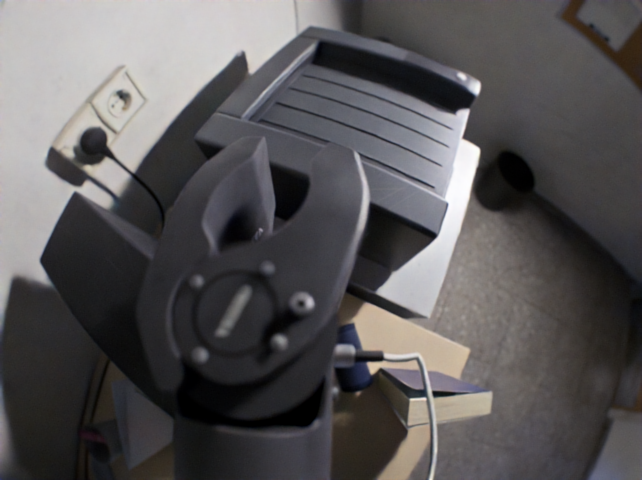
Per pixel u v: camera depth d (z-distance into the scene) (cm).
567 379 108.8
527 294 120.9
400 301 47.4
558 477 91.8
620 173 73.8
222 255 8.0
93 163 26.1
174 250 7.9
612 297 120.9
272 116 36.5
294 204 38.8
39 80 12.0
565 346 113.6
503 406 106.8
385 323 44.5
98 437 30.2
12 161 13.7
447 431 104.5
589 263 126.4
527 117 89.9
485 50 72.6
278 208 43.8
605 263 126.9
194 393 7.1
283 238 8.4
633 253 102.4
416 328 44.4
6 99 8.7
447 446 102.5
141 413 29.2
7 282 17.5
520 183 116.8
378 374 42.4
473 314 118.2
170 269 7.6
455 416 24.6
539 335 115.5
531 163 112.1
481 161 132.8
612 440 82.9
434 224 28.6
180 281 7.5
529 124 92.5
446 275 122.6
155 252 7.8
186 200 8.9
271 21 45.0
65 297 15.8
